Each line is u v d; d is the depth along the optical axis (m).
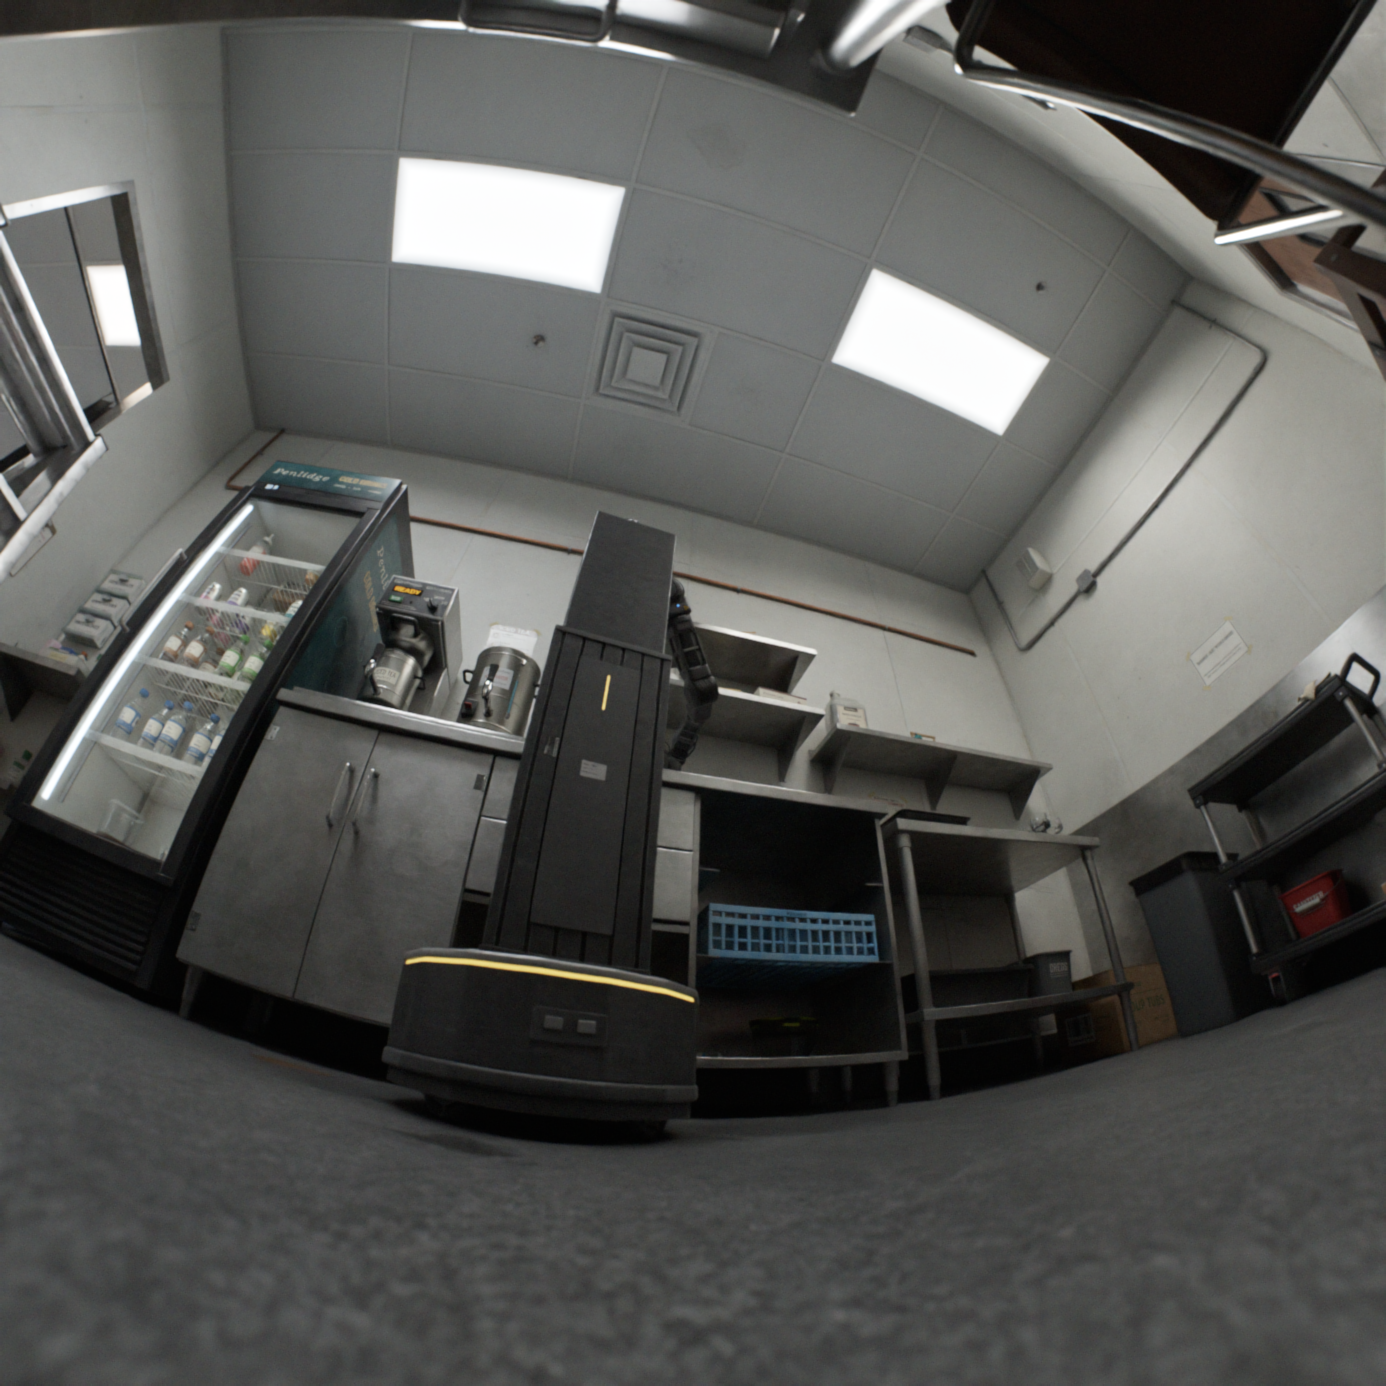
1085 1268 0.119
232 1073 0.426
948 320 2.462
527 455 3.155
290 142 1.556
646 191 2.030
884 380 2.764
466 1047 0.589
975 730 3.008
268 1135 0.251
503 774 1.400
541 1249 0.184
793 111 1.721
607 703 1.084
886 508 3.431
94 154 0.888
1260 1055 0.442
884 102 1.649
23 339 0.371
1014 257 2.150
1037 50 0.300
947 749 2.437
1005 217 1.998
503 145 1.796
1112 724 2.478
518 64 1.498
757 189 2.023
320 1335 0.072
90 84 0.724
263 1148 0.219
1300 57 0.215
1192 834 1.883
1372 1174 0.089
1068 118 1.133
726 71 0.378
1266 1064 0.375
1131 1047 1.415
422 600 1.819
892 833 1.702
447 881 1.182
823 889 1.913
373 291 2.276
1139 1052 1.265
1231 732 1.795
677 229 2.181
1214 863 1.527
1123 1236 0.135
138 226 1.252
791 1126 0.870
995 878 2.103
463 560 2.632
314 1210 0.157
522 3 0.288
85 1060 0.215
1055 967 1.704
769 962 1.424
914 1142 0.537
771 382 2.817
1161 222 1.553
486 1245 0.176
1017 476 3.170
